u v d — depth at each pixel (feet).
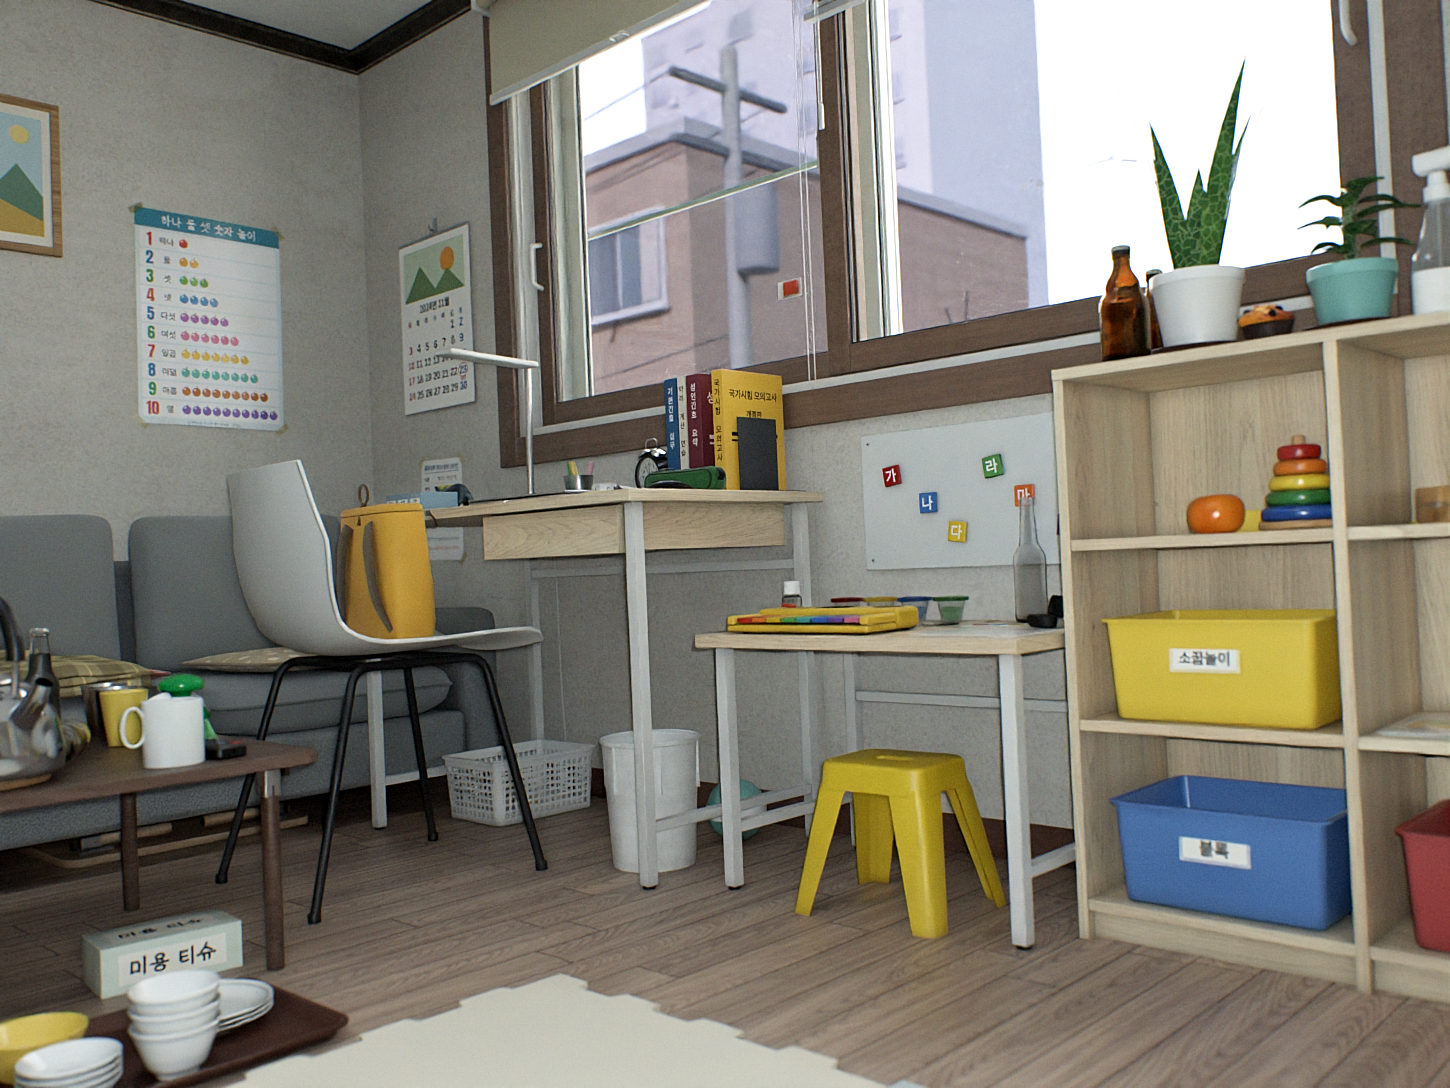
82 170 11.006
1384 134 6.258
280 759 6.079
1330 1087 4.387
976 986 5.559
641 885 7.476
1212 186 6.125
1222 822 5.753
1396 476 5.846
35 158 10.687
